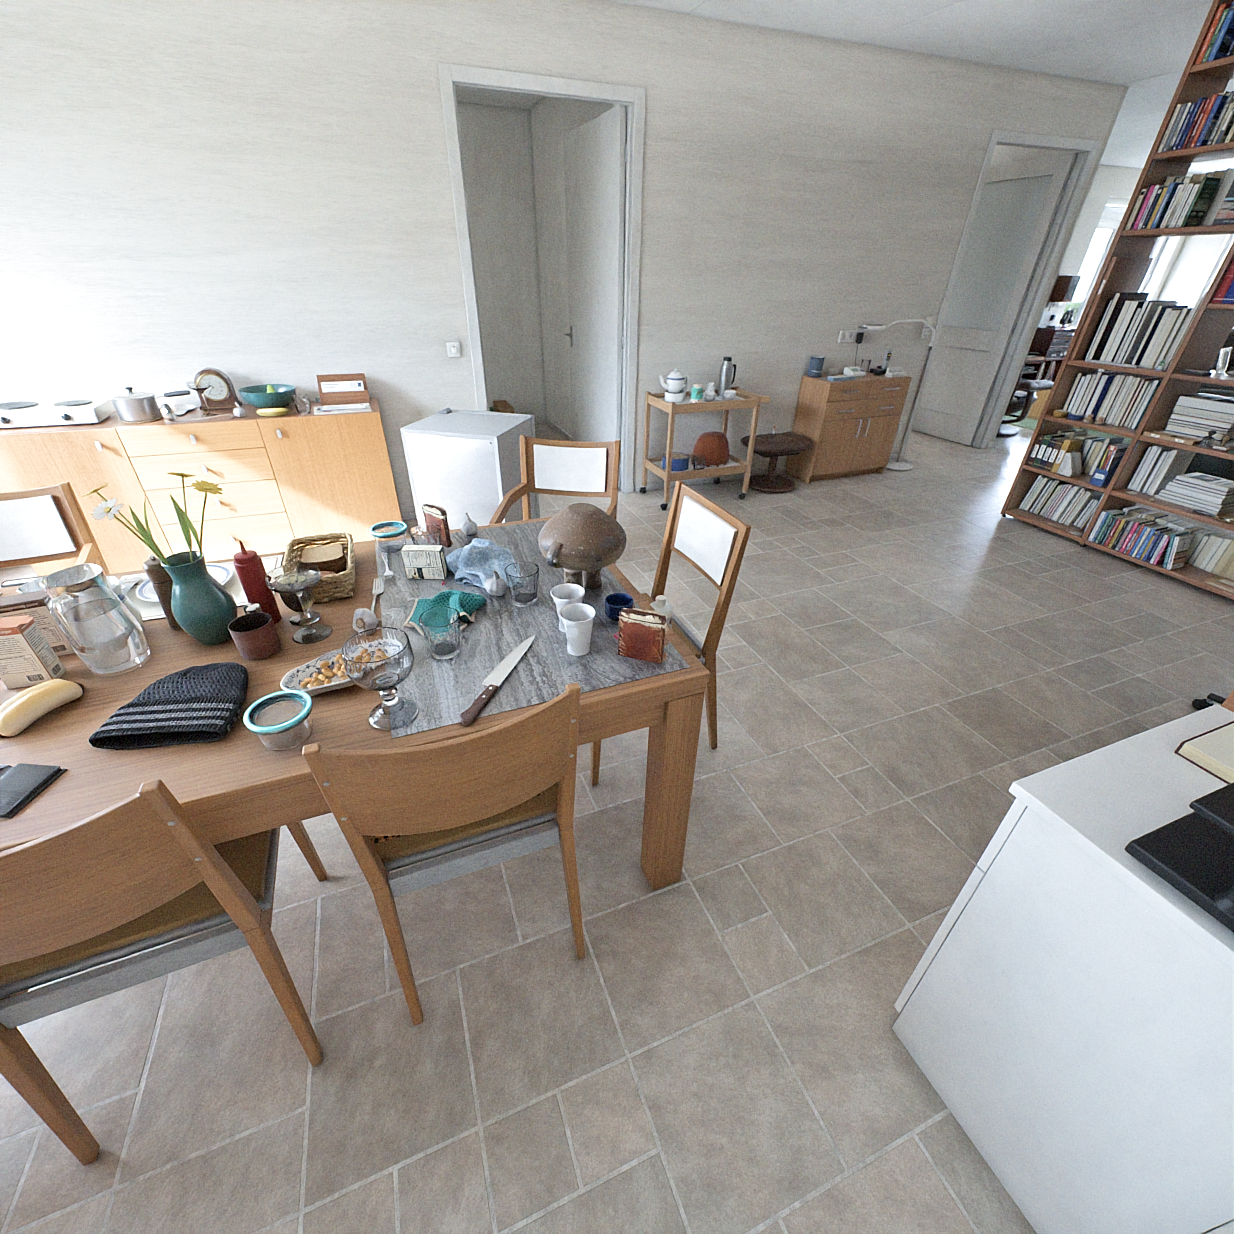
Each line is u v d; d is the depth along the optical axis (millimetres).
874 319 4437
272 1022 1307
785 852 1698
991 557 3471
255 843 1176
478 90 4448
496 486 2602
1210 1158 751
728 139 3439
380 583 1516
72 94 2451
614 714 1184
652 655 1215
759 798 1870
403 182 2987
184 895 1079
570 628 1198
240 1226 1034
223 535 3121
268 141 2732
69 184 2575
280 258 2961
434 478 2664
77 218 2635
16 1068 968
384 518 3392
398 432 3589
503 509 2233
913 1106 1190
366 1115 1167
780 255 3911
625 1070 1235
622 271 3669
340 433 3076
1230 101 2688
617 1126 1155
